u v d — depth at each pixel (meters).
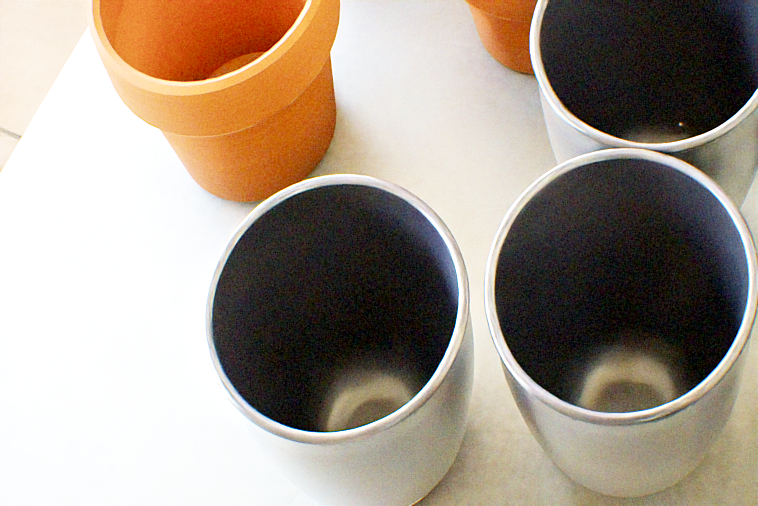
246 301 0.522
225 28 0.639
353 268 0.545
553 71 0.549
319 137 0.615
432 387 0.472
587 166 0.498
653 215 0.515
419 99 0.636
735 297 0.499
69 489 0.582
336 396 0.572
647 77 0.588
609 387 0.559
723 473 0.543
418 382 0.569
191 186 0.635
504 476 0.556
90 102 0.664
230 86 0.546
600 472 0.494
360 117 0.636
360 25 0.658
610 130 0.596
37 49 1.814
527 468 0.556
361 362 0.573
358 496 0.509
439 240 0.500
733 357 0.459
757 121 0.509
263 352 0.540
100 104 0.662
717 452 0.547
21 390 0.605
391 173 0.622
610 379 0.560
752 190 0.592
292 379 0.558
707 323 0.532
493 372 0.575
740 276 0.484
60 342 0.612
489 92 0.632
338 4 0.580
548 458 0.557
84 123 0.659
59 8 1.836
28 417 0.599
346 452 0.477
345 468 0.486
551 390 0.550
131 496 0.577
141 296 0.615
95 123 0.658
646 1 0.562
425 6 0.657
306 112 0.594
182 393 0.593
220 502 0.570
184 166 0.624
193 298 0.611
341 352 0.570
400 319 0.559
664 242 0.524
